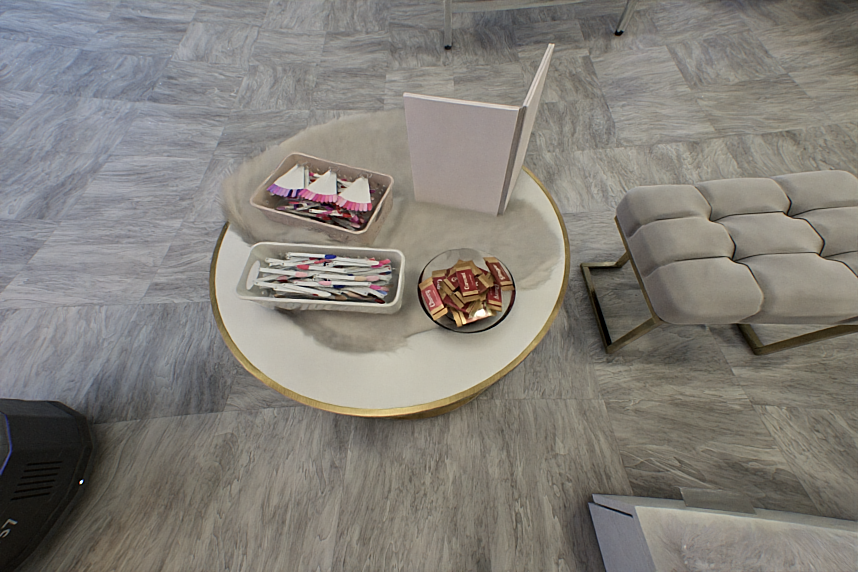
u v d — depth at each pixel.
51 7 2.319
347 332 0.682
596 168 1.643
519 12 2.387
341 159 0.934
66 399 1.160
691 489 0.818
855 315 0.809
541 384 1.130
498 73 2.066
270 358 0.687
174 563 0.947
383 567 0.917
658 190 0.959
